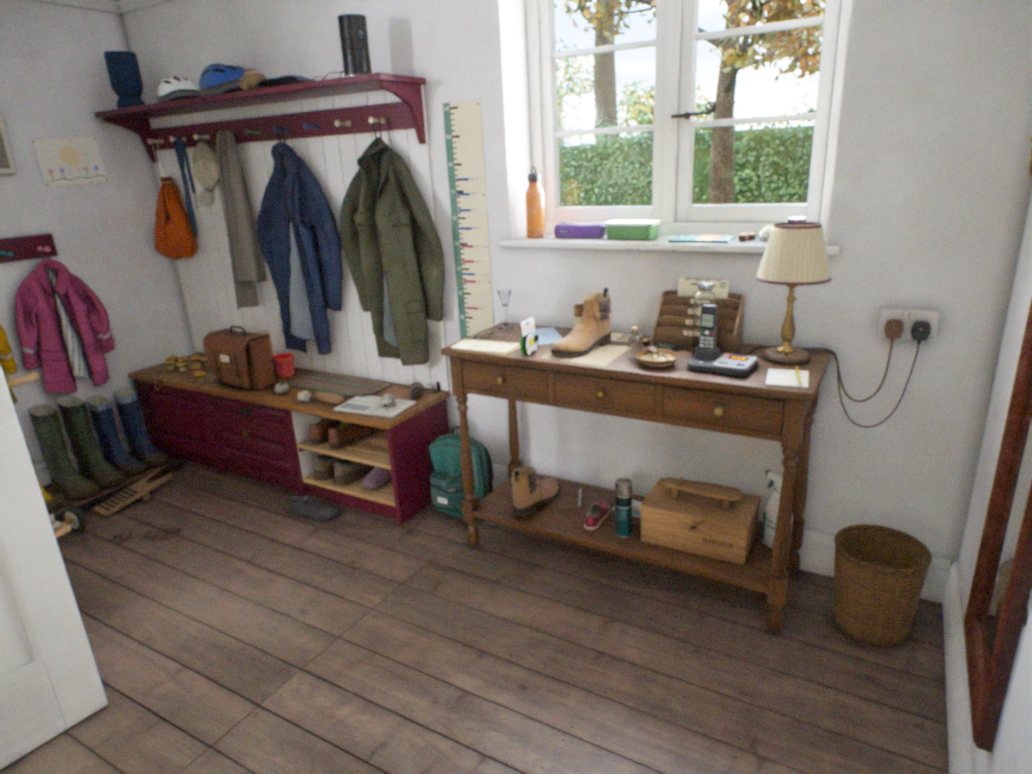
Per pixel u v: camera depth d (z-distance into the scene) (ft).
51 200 10.078
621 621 6.937
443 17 7.823
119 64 10.003
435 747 5.555
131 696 6.269
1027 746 3.366
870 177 6.169
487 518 8.073
